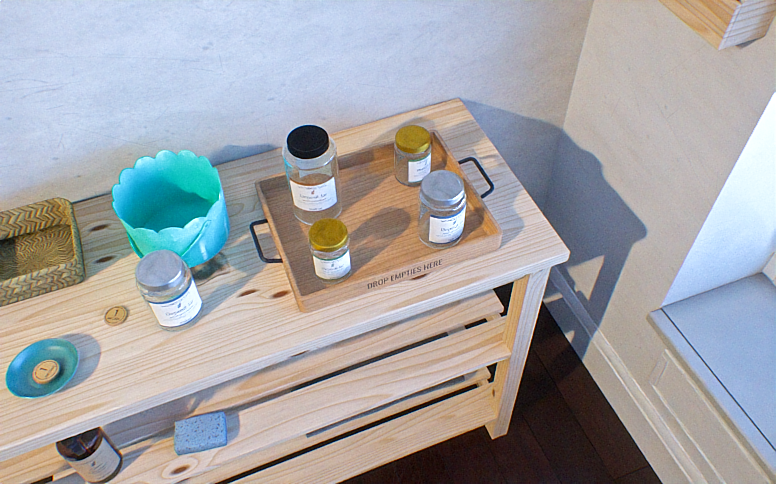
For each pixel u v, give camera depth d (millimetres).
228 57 1239
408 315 1252
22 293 1186
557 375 1964
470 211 1293
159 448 1396
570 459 1813
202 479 1678
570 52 1547
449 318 1565
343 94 1395
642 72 1379
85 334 1158
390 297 1184
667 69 1309
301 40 1268
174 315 1116
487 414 1758
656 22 1301
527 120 1662
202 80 1254
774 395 1426
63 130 1229
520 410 1902
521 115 1641
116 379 1103
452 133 1442
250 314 1172
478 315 1568
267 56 1266
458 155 1400
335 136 1447
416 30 1346
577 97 1627
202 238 1192
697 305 1564
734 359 1478
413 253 1233
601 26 1461
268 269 1231
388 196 1323
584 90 1591
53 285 1199
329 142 1186
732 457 1493
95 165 1306
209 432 1382
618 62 1442
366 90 1410
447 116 1476
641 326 1666
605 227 1682
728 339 1508
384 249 1241
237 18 1191
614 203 1613
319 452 1709
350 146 1426
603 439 1845
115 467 1348
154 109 1262
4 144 1210
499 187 1340
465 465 1810
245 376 1489
